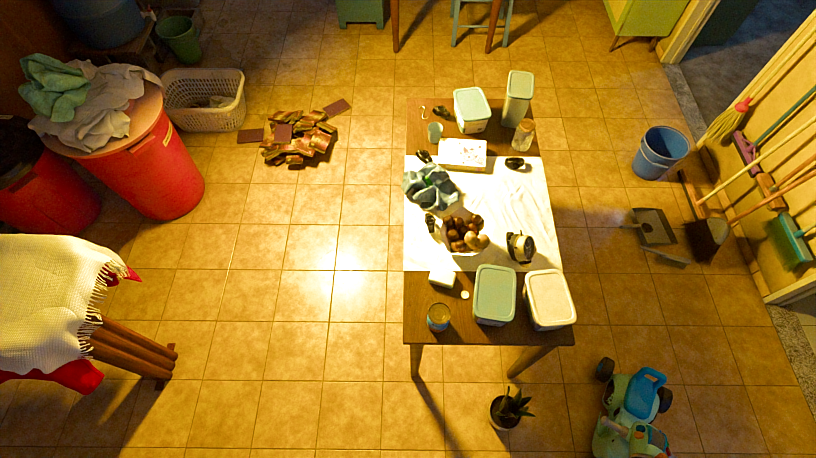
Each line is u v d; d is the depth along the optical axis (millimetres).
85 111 1840
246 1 3658
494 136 1873
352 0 3256
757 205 2105
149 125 1995
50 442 1956
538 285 1412
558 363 2144
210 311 2271
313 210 2594
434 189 1653
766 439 1976
